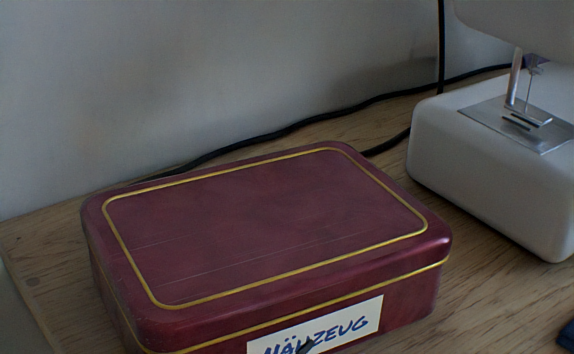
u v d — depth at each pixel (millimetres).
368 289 392
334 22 670
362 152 626
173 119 607
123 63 551
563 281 479
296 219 419
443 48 693
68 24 505
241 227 409
